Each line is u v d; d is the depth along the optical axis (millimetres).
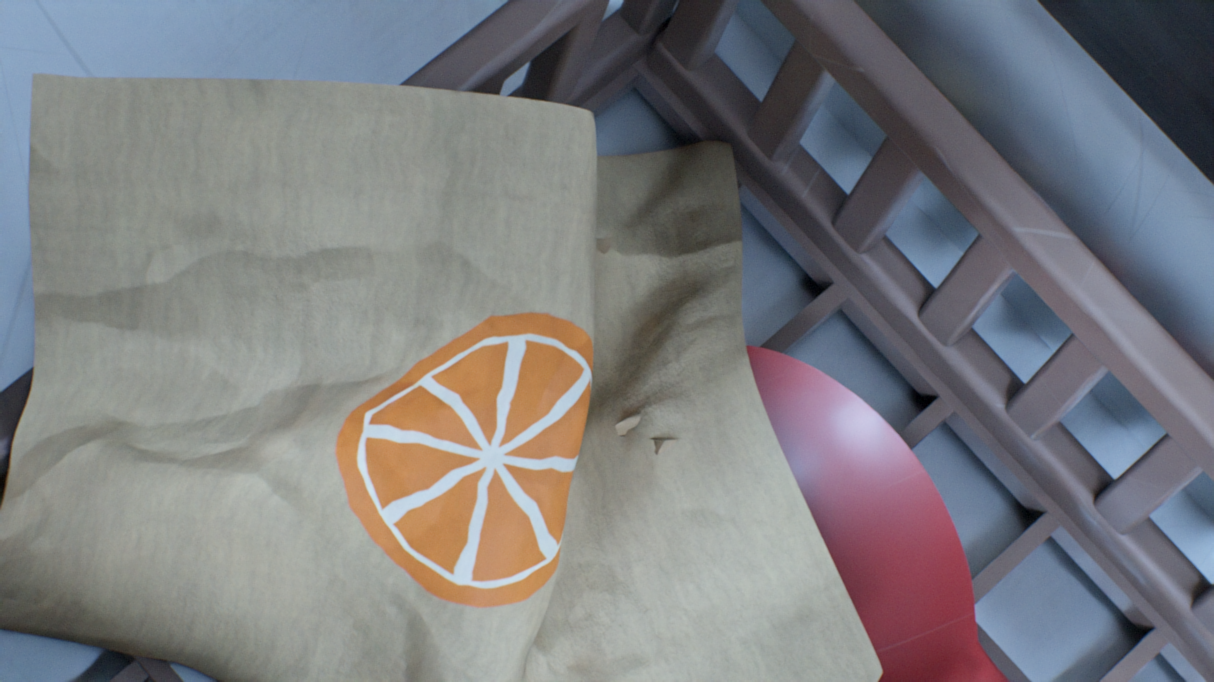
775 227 826
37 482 695
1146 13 1131
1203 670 803
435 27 838
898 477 796
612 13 821
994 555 817
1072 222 788
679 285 794
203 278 694
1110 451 832
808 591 754
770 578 755
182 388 690
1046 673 809
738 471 757
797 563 754
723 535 757
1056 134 785
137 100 698
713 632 756
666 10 813
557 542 743
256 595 749
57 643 768
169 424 698
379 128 710
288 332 699
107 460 711
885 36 748
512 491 734
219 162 702
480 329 719
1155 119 1162
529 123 721
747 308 827
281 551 751
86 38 820
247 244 700
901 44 797
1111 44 1154
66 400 678
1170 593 795
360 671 760
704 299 782
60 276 681
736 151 823
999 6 791
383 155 711
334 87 706
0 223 800
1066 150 784
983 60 788
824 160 845
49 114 694
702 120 826
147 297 687
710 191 808
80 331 677
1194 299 779
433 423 734
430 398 728
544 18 733
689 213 807
